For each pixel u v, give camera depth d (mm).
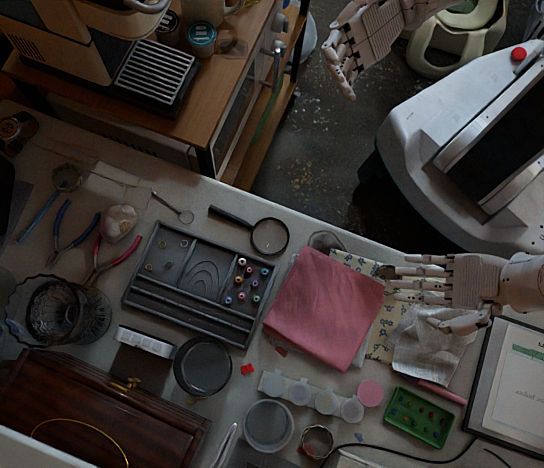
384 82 1791
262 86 1282
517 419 802
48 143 905
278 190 1681
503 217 1299
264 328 826
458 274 719
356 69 680
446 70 1744
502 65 1385
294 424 799
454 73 1380
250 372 817
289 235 867
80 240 856
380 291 829
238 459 782
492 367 823
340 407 804
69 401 648
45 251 857
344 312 835
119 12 618
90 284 839
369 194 1686
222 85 877
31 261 852
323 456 776
